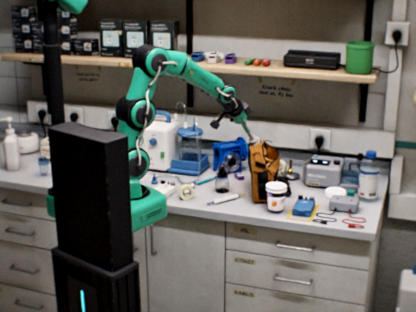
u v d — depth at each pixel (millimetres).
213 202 2265
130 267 1786
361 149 2524
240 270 2275
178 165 2574
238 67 2399
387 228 2653
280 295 2250
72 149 1725
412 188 2565
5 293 2726
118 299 1779
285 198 2324
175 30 2529
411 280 2313
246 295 2298
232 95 2039
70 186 1774
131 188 1851
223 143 2595
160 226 2337
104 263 1765
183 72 1911
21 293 2691
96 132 1723
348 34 2471
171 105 2830
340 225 2088
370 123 2547
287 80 2613
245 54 2642
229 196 2299
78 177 1740
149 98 1852
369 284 2236
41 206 2505
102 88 2926
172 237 2333
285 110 2655
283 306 2259
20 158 2777
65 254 1858
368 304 2353
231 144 2586
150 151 2574
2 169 2632
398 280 2705
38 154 2833
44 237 2549
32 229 2558
